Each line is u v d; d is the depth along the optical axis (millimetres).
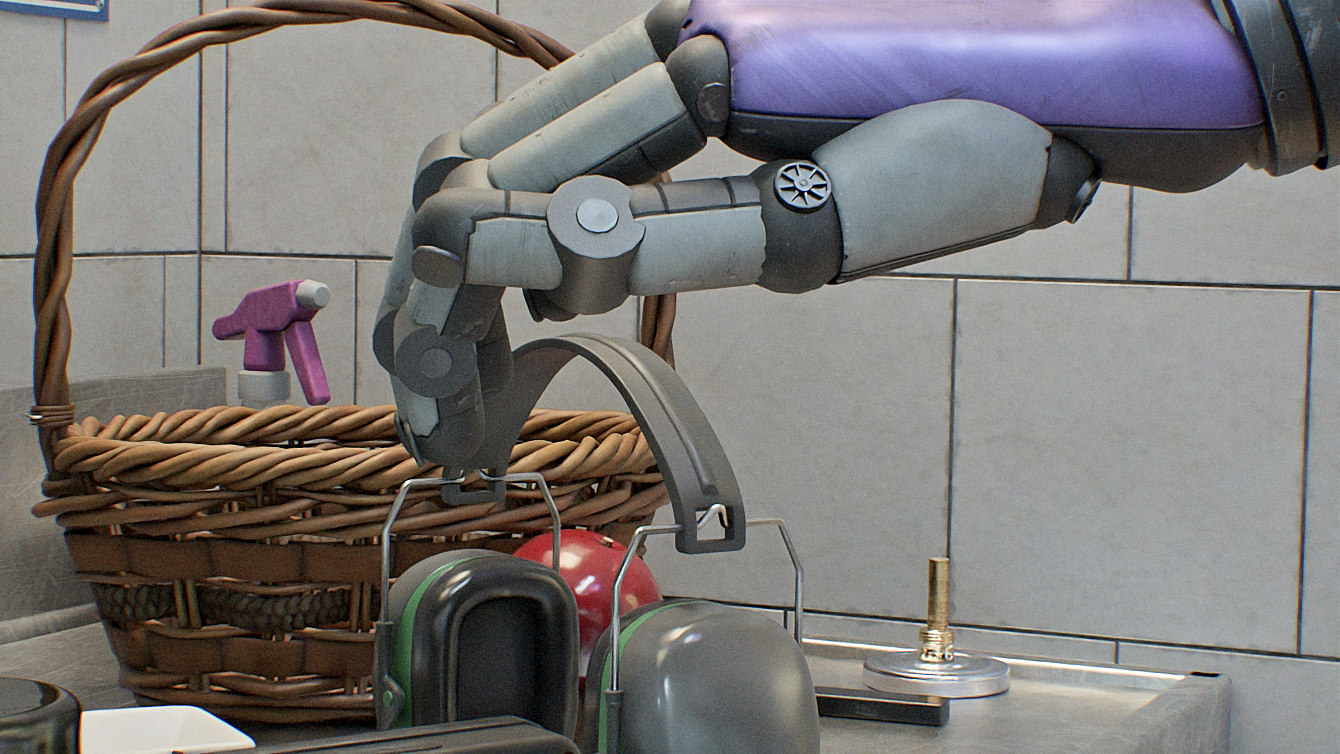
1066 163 755
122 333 1624
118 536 1254
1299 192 1383
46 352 1266
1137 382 1428
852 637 1511
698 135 748
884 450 1495
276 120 1664
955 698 1376
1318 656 1395
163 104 1652
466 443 787
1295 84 761
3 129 1511
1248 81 760
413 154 1621
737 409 1534
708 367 1540
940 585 1406
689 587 1555
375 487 1226
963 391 1472
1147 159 762
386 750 861
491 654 1115
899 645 1485
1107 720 1325
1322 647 1392
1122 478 1435
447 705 1086
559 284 732
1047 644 1459
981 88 744
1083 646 1450
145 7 1630
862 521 1504
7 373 1524
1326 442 1385
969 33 747
